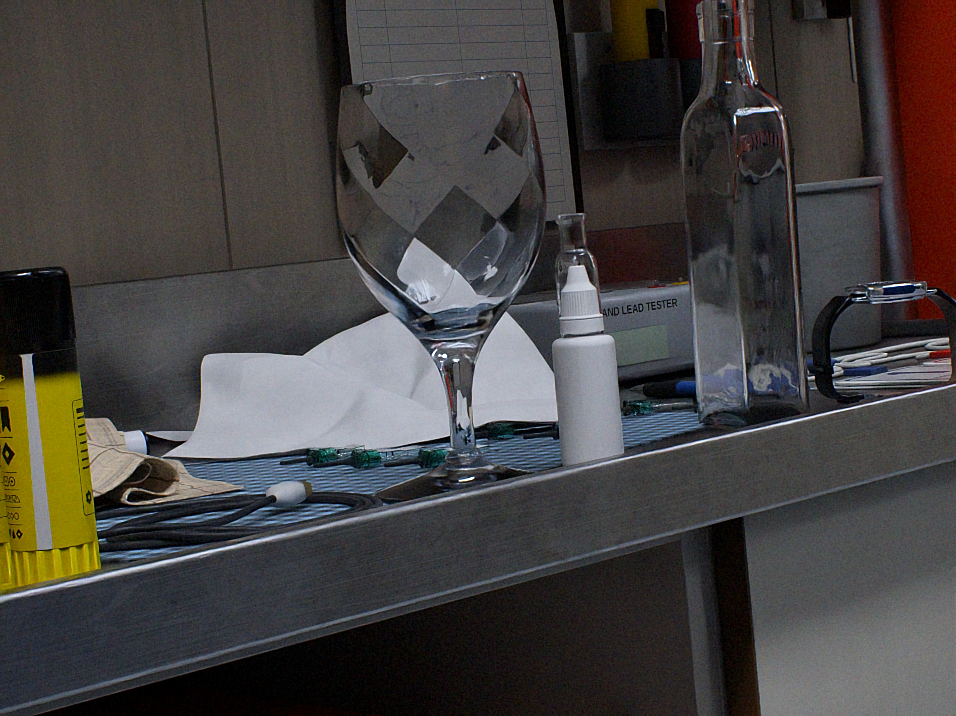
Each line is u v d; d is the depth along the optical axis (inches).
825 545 40.48
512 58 61.03
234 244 54.55
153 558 28.41
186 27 53.64
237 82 54.75
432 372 49.92
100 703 44.21
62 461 28.58
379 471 39.97
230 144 54.54
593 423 37.41
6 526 29.76
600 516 34.36
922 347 57.67
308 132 56.40
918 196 64.33
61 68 50.99
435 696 43.89
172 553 28.70
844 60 73.60
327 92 56.90
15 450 28.53
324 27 56.88
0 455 28.88
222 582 28.92
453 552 32.01
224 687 48.92
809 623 40.06
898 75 64.70
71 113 51.16
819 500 40.38
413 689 44.35
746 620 38.87
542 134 61.84
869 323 59.66
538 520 33.33
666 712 39.47
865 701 41.27
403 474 39.09
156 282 51.64
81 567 28.77
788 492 37.89
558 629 41.19
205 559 28.73
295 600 29.82
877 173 64.52
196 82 53.82
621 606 39.96
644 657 39.70
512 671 42.21
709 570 39.29
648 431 42.46
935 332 61.49
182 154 53.46
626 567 39.76
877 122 64.36
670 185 66.86
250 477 41.09
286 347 54.46
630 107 62.34
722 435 36.72
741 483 36.95
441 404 49.06
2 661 26.48
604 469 34.45
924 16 62.89
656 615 39.37
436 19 58.92
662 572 39.15
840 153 73.31
